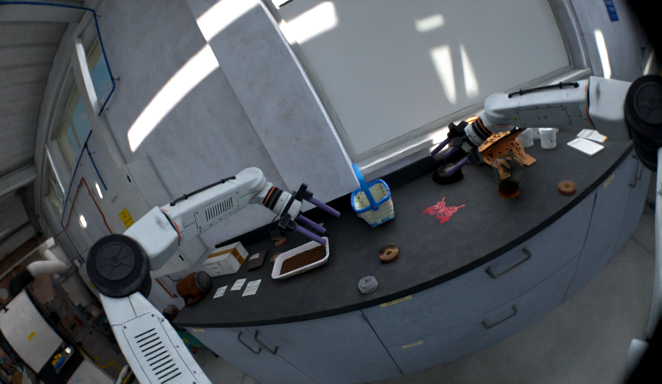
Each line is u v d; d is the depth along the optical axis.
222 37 0.723
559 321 0.467
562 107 0.177
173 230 0.322
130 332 0.171
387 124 1.027
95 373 0.825
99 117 1.021
